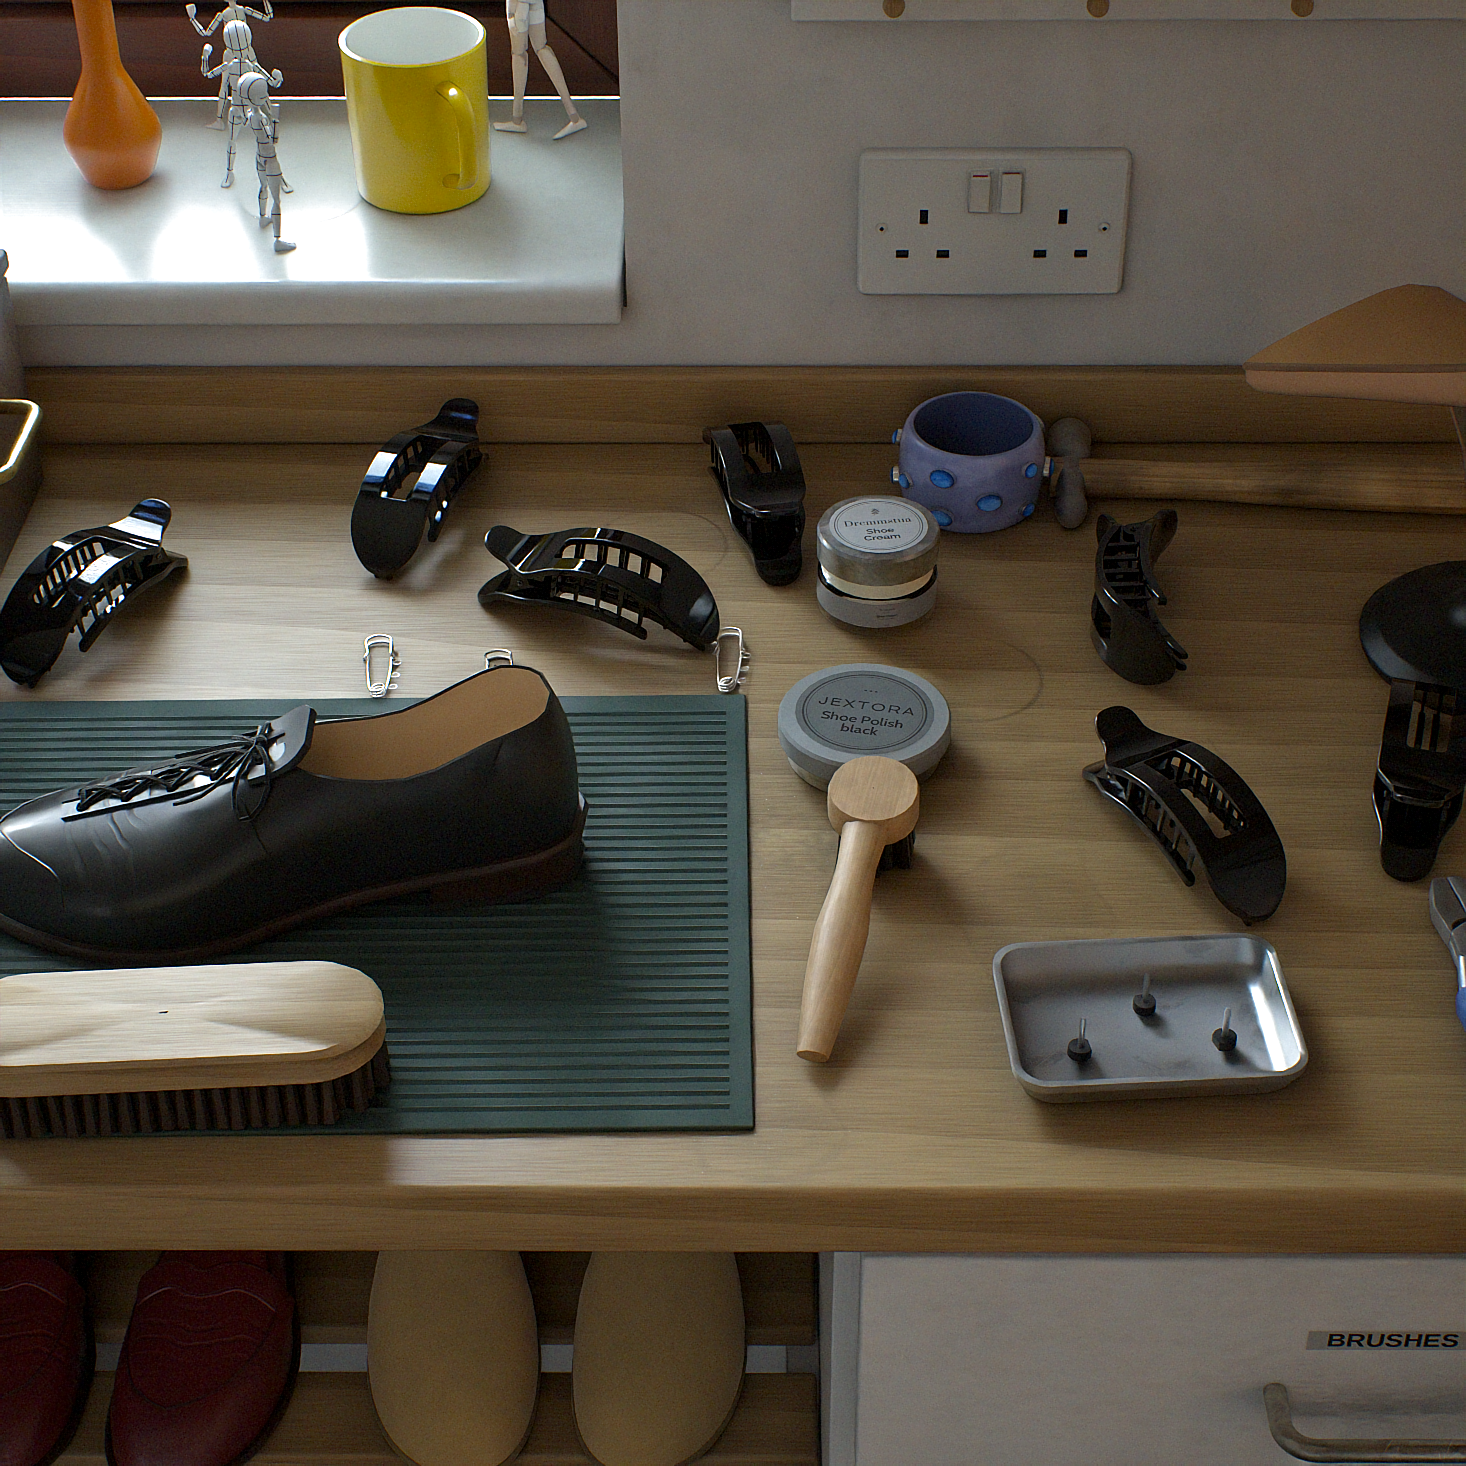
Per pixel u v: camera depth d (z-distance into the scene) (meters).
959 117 1.471
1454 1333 1.207
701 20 1.439
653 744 1.352
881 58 1.451
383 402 1.562
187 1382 1.440
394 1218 1.133
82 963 1.229
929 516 1.427
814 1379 1.493
